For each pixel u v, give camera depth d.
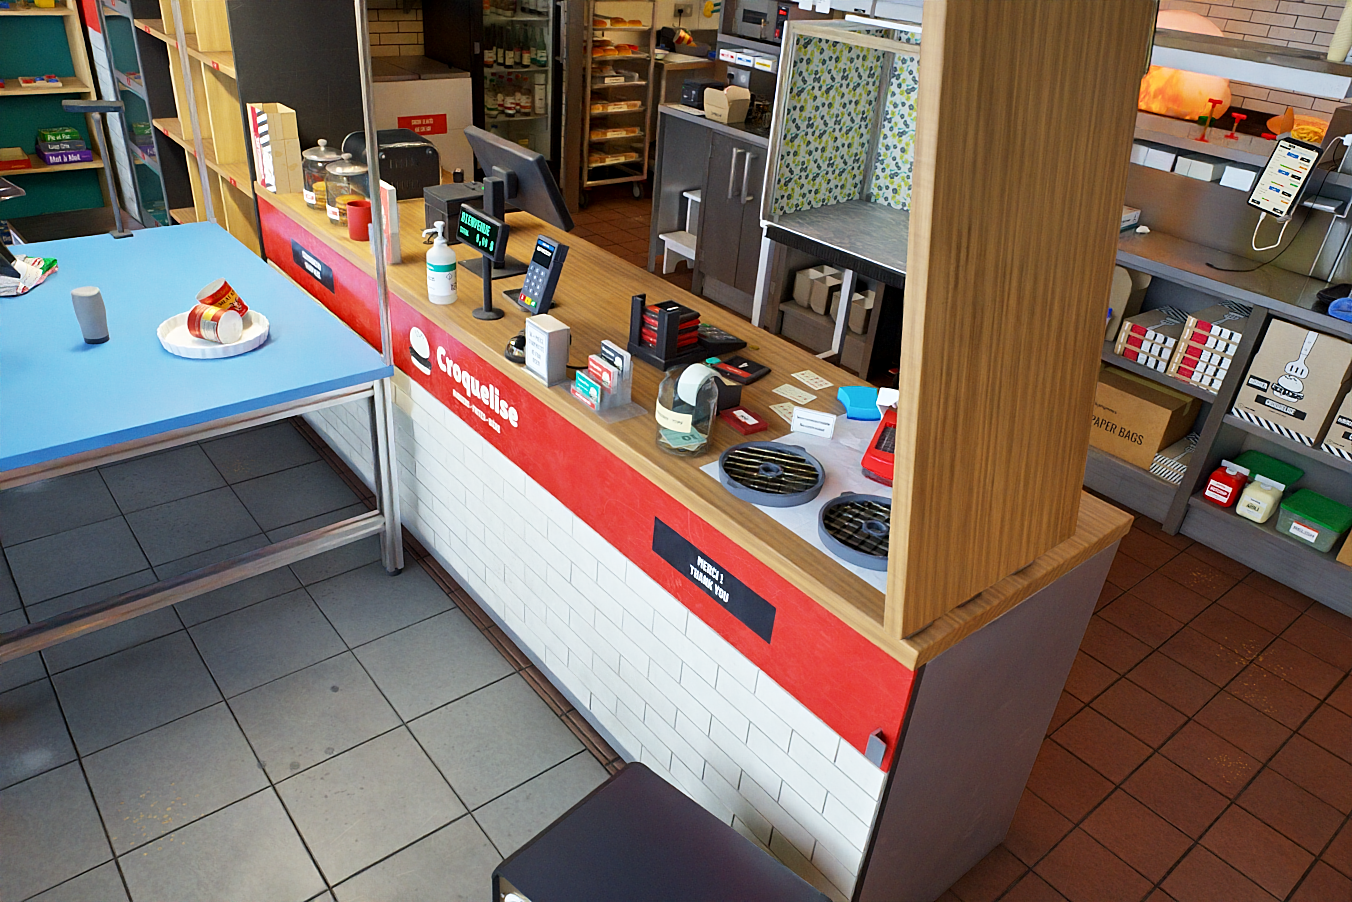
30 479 2.104
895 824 1.690
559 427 2.071
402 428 2.801
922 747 1.605
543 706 2.490
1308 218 3.160
